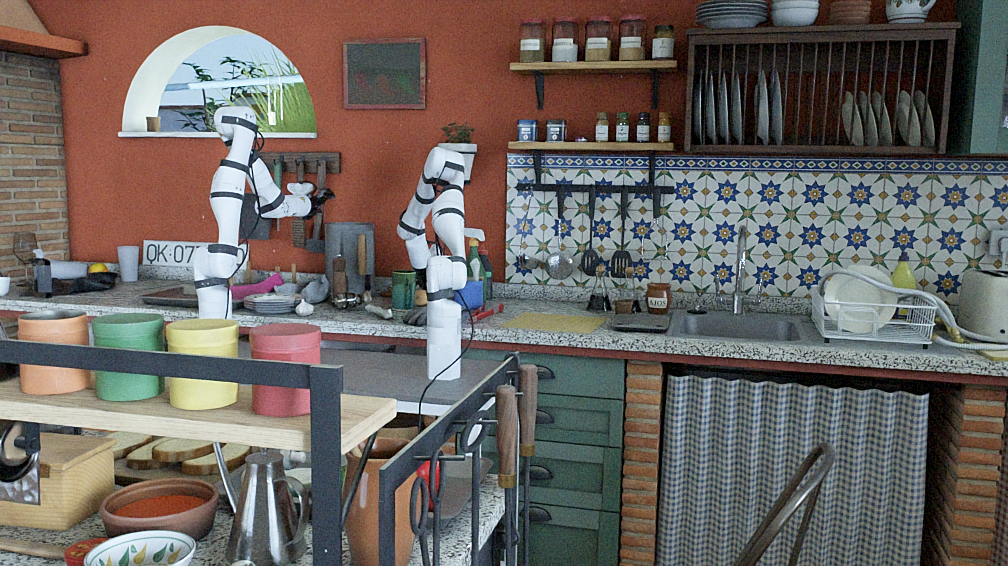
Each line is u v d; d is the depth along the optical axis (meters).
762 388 2.421
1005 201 2.711
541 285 3.125
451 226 2.335
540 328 2.568
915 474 2.337
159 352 0.854
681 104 2.937
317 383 0.805
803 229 2.878
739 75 2.877
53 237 3.565
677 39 2.914
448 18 3.110
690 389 2.485
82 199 3.617
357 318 2.695
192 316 2.765
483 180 3.153
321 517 0.822
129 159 3.532
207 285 2.439
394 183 3.245
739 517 2.506
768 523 1.918
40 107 3.463
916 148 2.550
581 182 3.052
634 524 2.547
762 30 2.579
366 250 3.017
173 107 8.393
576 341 2.482
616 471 2.536
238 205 2.462
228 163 2.444
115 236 3.597
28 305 2.928
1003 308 2.427
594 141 3.030
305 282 3.075
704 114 2.692
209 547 1.109
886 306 2.347
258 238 3.328
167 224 3.525
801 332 2.561
